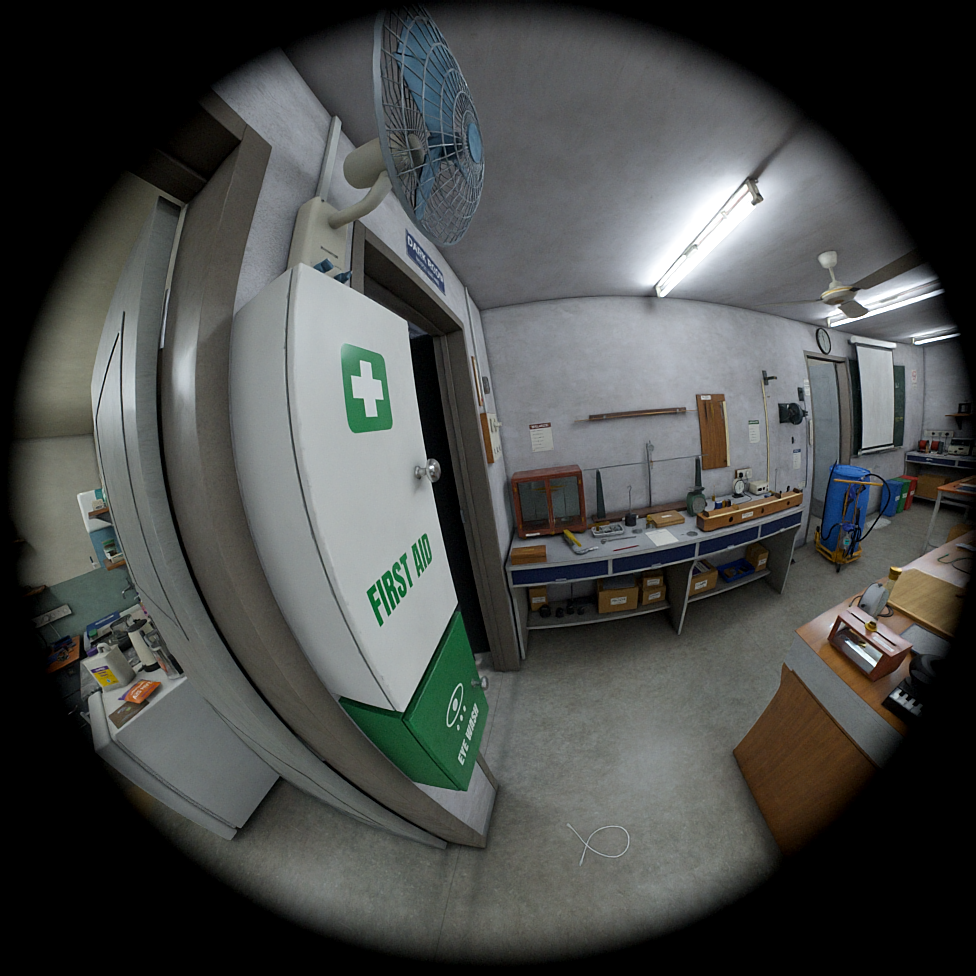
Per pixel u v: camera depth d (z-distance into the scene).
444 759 0.305
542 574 1.611
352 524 0.267
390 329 0.376
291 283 0.181
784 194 0.293
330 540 0.231
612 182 0.550
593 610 2.056
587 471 2.079
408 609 0.344
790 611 1.177
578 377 1.957
